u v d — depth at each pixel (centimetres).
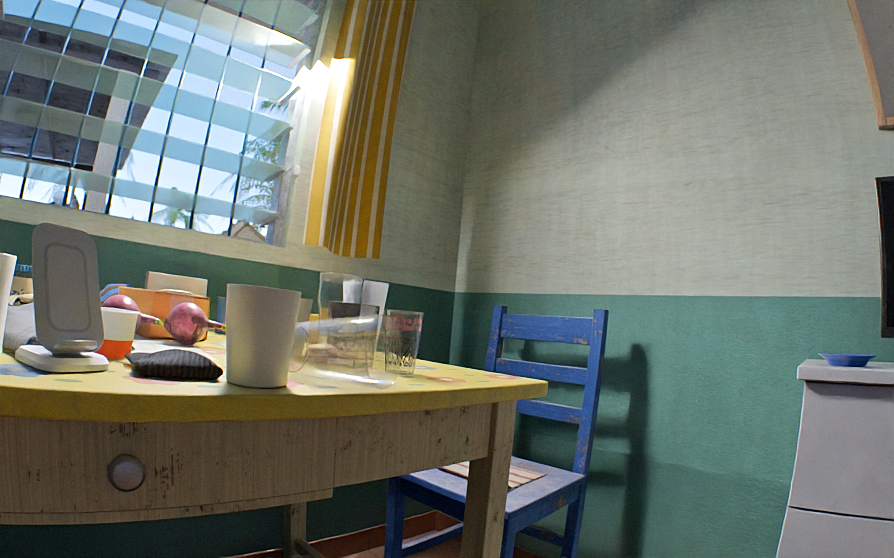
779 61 99.9
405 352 67.2
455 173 176.7
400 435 57.1
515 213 160.2
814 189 92.9
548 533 117.6
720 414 103.6
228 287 43.4
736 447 99.2
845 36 86.2
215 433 39.9
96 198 298.0
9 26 227.2
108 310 44.3
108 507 31.6
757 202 103.4
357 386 51.9
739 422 99.8
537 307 148.7
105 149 301.0
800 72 95.8
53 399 26.6
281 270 125.8
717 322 107.8
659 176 124.0
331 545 132.8
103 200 302.3
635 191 129.0
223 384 41.7
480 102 179.7
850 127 86.4
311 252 132.9
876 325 79.5
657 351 118.5
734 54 109.3
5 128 416.9
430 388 56.1
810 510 55.4
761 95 103.6
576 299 138.9
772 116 101.4
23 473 26.4
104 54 99.0
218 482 39.6
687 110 119.1
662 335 118.2
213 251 111.4
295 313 45.9
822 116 91.7
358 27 134.6
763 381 97.3
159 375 39.0
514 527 89.1
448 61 174.3
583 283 137.9
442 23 171.9
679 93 121.1
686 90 119.6
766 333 98.5
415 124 162.0
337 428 50.5
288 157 131.5
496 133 171.4
